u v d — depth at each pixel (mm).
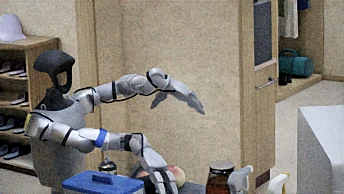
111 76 4943
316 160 3129
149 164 2492
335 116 3379
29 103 5180
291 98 7124
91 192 2365
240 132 4626
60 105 2729
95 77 4813
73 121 2745
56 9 5266
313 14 7653
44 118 2615
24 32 5489
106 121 4950
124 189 2365
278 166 5374
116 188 2375
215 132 4741
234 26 4502
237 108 4613
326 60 7708
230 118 4657
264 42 4845
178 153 4938
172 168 2666
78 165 2801
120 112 5058
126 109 5104
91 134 2577
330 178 2842
